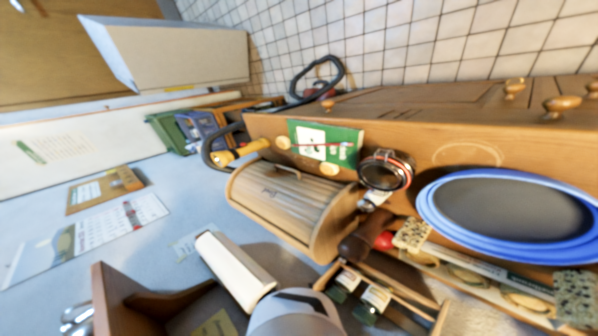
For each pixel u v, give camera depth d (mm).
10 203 1153
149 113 1536
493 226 291
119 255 657
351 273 451
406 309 411
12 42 1326
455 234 325
